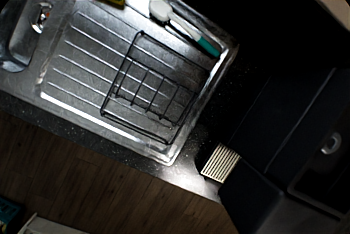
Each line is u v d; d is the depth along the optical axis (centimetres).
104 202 160.2
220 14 49.8
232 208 34.5
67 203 155.5
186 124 56.4
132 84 51.7
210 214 180.2
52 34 45.2
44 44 45.5
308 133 27.5
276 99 38.4
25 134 136.0
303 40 44.0
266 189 29.6
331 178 34.0
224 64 53.3
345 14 31.5
